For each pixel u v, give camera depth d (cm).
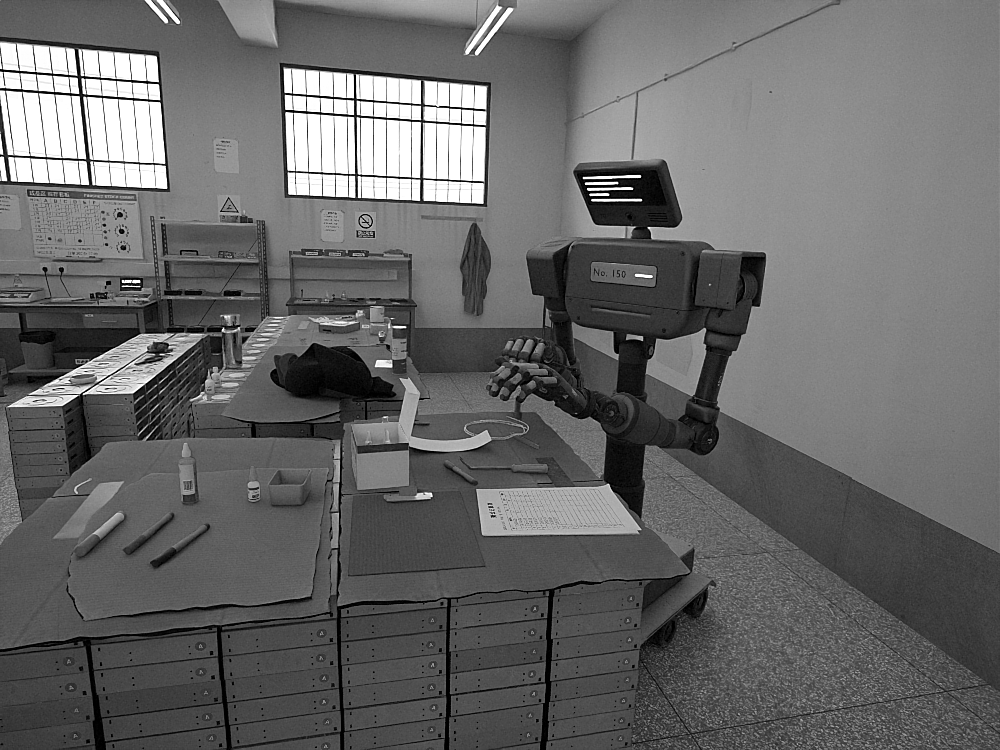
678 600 242.4
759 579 292.3
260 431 203.1
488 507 128.3
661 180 195.7
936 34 244.1
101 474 136.7
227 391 211.3
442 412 536.6
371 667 102.0
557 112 648.3
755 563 306.6
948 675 231.9
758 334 353.3
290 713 100.6
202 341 348.8
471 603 103.7
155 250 591.9
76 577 96.8
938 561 246.9
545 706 113.2
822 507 306.9
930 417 249.6
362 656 101.1
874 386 275.9
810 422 314.6
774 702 215.0
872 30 273.5
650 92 472.5
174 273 596.0
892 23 263.5
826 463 304.6
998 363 223.1
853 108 284.5
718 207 389.0
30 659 89.0
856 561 287.0
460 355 683.2
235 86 576.3
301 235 618.5
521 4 538.4
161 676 94.0
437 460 154.2
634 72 497.9
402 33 598.1
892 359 266.5
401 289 652.9
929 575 250.8
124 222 579.6
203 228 597.0
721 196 385.7
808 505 316.3
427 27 601.9
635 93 492.3
